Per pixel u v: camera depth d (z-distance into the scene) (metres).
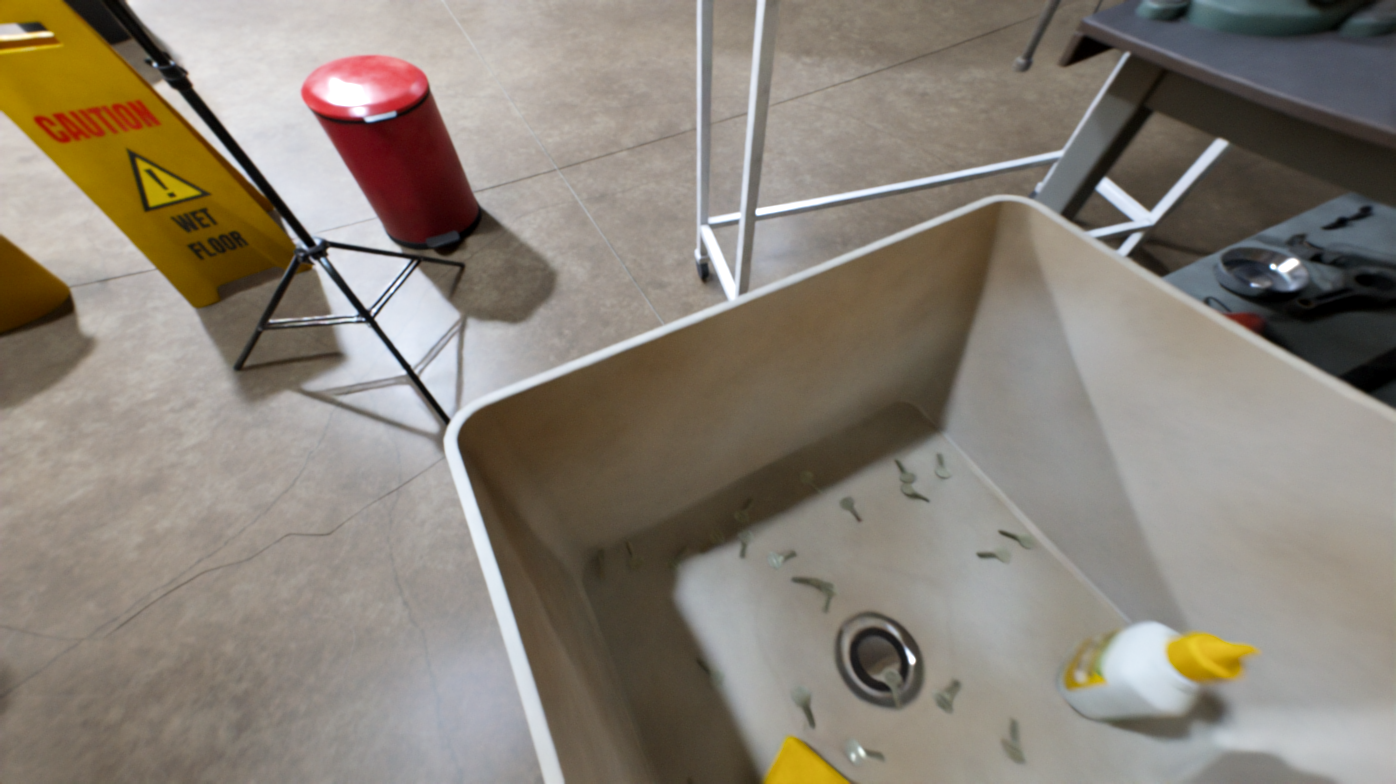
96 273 1.693
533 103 2.280
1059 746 0.551
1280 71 0.565
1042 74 2.365
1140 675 0.482
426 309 1.627
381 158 1.525
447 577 1.182
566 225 1.848
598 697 0.460
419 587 1.171
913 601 0.622
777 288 0.471
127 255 1.738
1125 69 0.655
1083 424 0.567
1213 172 1.963
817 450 0.731
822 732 0.552
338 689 1.070
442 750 1.013
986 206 0.535
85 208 1.852
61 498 1.299
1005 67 2.407
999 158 2.046
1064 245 0.519
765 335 0.511
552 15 2.721
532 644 0.332
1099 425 0.554
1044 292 0.551
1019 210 0.540
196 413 1.421
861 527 0.670
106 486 1.313
